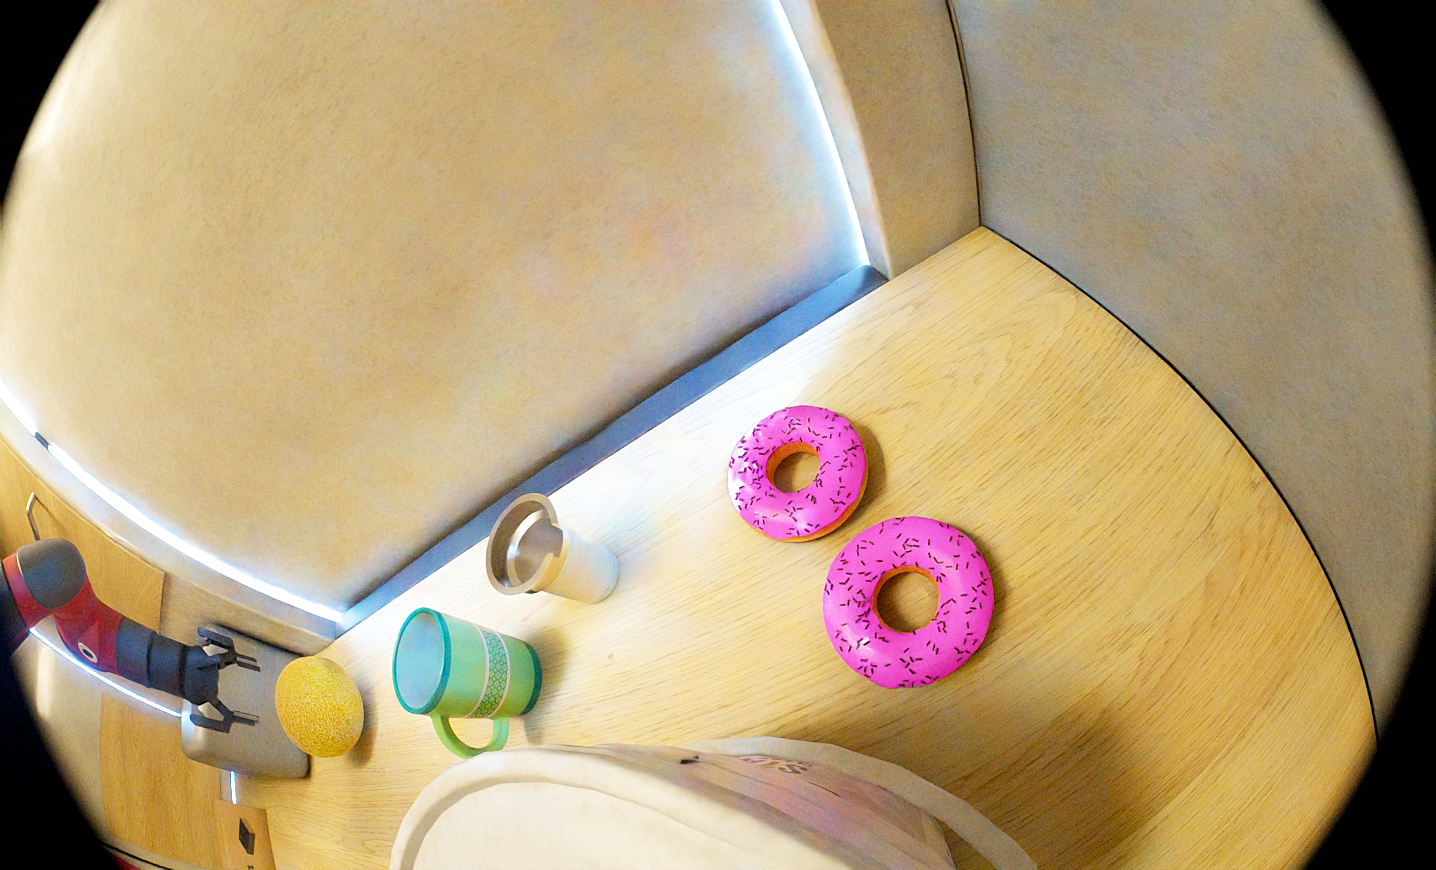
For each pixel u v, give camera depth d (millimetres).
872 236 372
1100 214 219
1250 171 78
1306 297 72
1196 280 159
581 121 258
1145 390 223
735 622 290
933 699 206
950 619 202
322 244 234
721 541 330
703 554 330
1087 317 274
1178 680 128
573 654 330
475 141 239
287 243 217
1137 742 124
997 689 191
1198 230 139
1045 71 179
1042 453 248
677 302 398
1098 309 271
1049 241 293
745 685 262
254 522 364
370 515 438
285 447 327
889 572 240
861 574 239
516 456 461
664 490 380
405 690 257
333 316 275
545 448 469
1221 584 135
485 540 457
